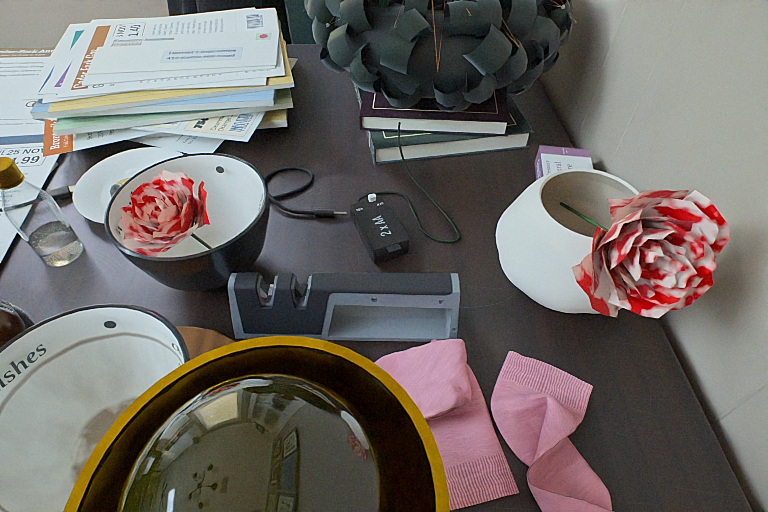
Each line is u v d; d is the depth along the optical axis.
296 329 0.435
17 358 0.329
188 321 0.458
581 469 0.362
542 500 0.338
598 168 0.621
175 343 0.340
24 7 1.798
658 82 0.489
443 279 0.414
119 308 0.342
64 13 1.819
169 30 0.710
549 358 0.433
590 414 0.398
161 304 0.471
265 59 0.644
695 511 0.350
